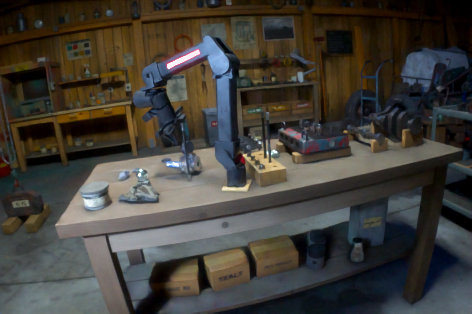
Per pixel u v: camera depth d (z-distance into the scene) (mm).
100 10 4306
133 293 1137
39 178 3713
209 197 855
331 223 2087
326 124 5474
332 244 1367
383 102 5854
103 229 762
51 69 3996
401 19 5521
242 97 5165
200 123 5108
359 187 967
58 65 4308
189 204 819
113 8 4347
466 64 4621
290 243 1258
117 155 4590
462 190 1786
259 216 902
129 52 4573
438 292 1244
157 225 794
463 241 1587
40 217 2360
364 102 4523
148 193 838
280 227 2122
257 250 1234
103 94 4503
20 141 4010
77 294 1503
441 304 1164
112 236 813
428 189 1089
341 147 1074
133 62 4626
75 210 820
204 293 1126
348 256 1227
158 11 4397
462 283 1256
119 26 4438
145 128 4917
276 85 4564
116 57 4544
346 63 5458
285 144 1199
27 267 1743
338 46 5335
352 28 5322
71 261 1830
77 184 3377
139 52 4480
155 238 844
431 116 3253
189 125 5073
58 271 1714
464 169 1586
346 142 1071
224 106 832
